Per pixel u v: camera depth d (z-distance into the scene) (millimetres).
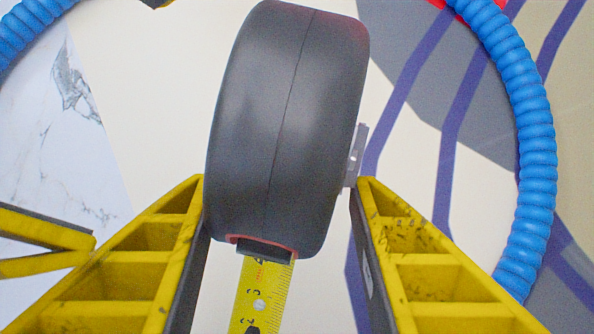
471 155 241
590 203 233
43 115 250
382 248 91
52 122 249
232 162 84
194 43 260
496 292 81
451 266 88
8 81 255
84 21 264
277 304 141
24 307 223
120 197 237
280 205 86
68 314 73
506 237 229
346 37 87
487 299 82
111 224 234
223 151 84
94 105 251
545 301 221
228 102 82
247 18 88
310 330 218
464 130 244
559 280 223
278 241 93
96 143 245
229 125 82
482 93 250
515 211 224
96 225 234
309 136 81
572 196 234
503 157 240
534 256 210
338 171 84
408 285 90
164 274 82
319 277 225
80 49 259
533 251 211
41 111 250
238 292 140
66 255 72
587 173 237
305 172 83
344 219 232
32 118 249
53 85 255
